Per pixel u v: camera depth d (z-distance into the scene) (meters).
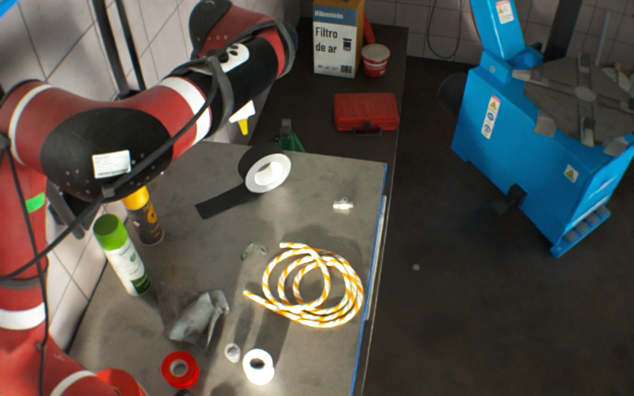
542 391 1.812
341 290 1.155
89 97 1.056
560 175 2.032
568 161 1.958
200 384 1.007
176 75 0.612
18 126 0.513
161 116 0.548
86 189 0.494
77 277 1.091
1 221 0.569
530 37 2.923
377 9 3.010
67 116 0.502
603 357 1.881
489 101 2.251
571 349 1.920
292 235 1.255
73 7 0.927
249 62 0.689
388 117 2.412
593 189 1.974
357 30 2.523
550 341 1.953
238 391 0.999
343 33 2.523
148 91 0.572
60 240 0.489
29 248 0.605
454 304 2.089
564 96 1.959
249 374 0.985
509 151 2.270
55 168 0.495
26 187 0.588
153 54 1.330
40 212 0.620
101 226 0.980
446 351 1.952
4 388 0.613
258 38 0.736
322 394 0.996
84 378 0.637
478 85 2.271
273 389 1.003
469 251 2.260
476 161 2.524
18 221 0.584
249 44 0.713
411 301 2.105
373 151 2.373
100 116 0.500
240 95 0.668
